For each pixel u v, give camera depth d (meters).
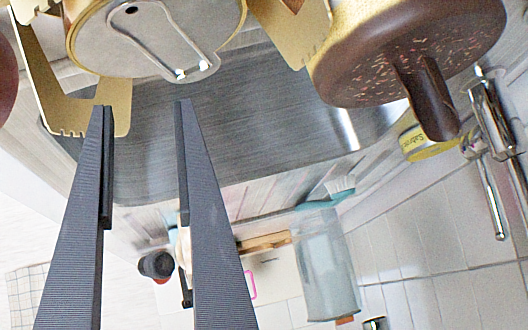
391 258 0.975
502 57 0.372
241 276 0.092
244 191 0.719
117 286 1.816
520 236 0.498
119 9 0.140
